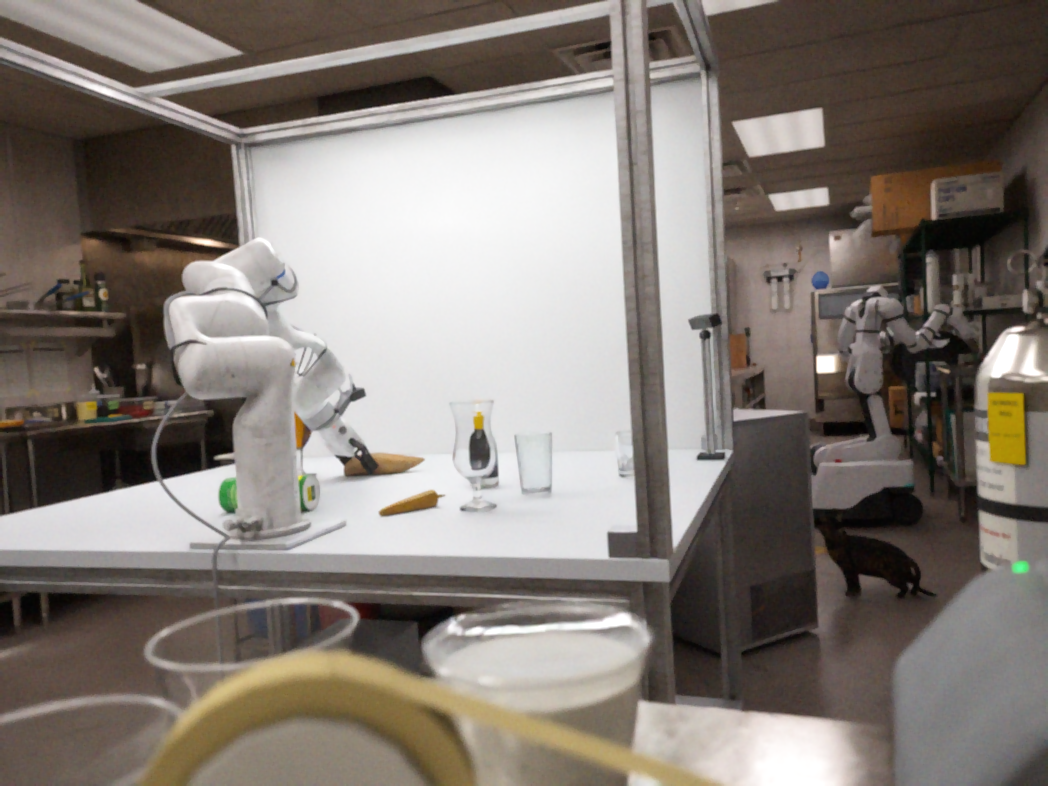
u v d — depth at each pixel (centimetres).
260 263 153.0
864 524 503.7
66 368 500.4
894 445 506.7
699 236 213.7
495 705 27.1
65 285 502.6
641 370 106.7
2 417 438.0
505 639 48.5
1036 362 100.1
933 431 635.4
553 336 227.4
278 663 25.7
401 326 241.3
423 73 423.6
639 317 106.3
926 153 694.7
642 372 106.6
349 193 243.6
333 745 24.2
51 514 173.5
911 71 473.9
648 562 107.1
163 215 492.4
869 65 458.0
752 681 281.8
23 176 480.8
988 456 105.5
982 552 108.8
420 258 238.1
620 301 221.1
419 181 236.6
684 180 214.0
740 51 421.6
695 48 191.7
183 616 397.1
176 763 24.0
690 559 132.7
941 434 596.0
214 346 127.7
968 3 380.8
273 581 127.3
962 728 28.0
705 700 213.5
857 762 44.9
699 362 215.8
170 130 486.4
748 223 1035.5
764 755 46.0
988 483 105.8
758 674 287.4
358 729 24.4
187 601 422.6
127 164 498.8
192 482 209.9
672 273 216.4
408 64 410.9
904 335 486.7
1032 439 100.0
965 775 25.6
